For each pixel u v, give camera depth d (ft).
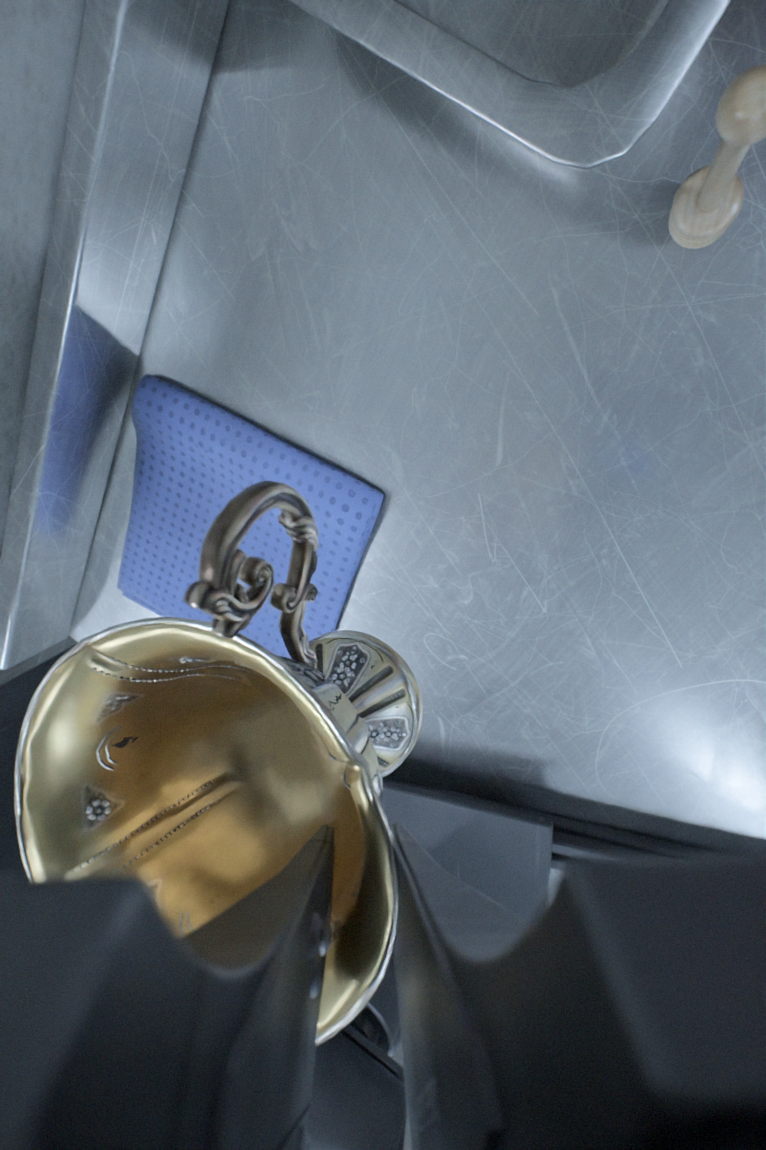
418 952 0.257
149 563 1.152
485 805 0.990
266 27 0.746
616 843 0.974
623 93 0.476
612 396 0.755
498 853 1.000
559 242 0.714
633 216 0.678
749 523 0.750
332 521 0.938
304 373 0.901
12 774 2.577
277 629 1.095
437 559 0.935
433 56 0.515
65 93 0.762
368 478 0.927
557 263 0.723
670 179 0.653
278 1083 0.207
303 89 0.756
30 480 0.976
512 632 0.933
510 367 0.788
